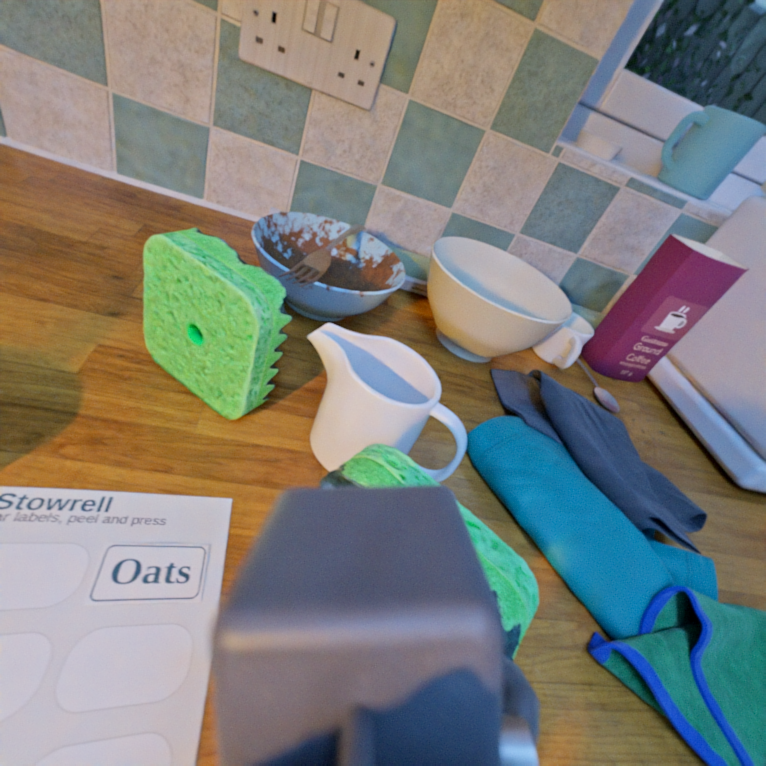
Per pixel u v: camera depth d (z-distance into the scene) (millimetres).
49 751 164
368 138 507
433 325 511
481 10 438
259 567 53
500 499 333
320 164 524
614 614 277
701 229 612
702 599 281
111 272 381
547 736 225
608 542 302
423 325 503
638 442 475
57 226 404
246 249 494
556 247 617
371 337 292
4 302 315
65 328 316
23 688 174
